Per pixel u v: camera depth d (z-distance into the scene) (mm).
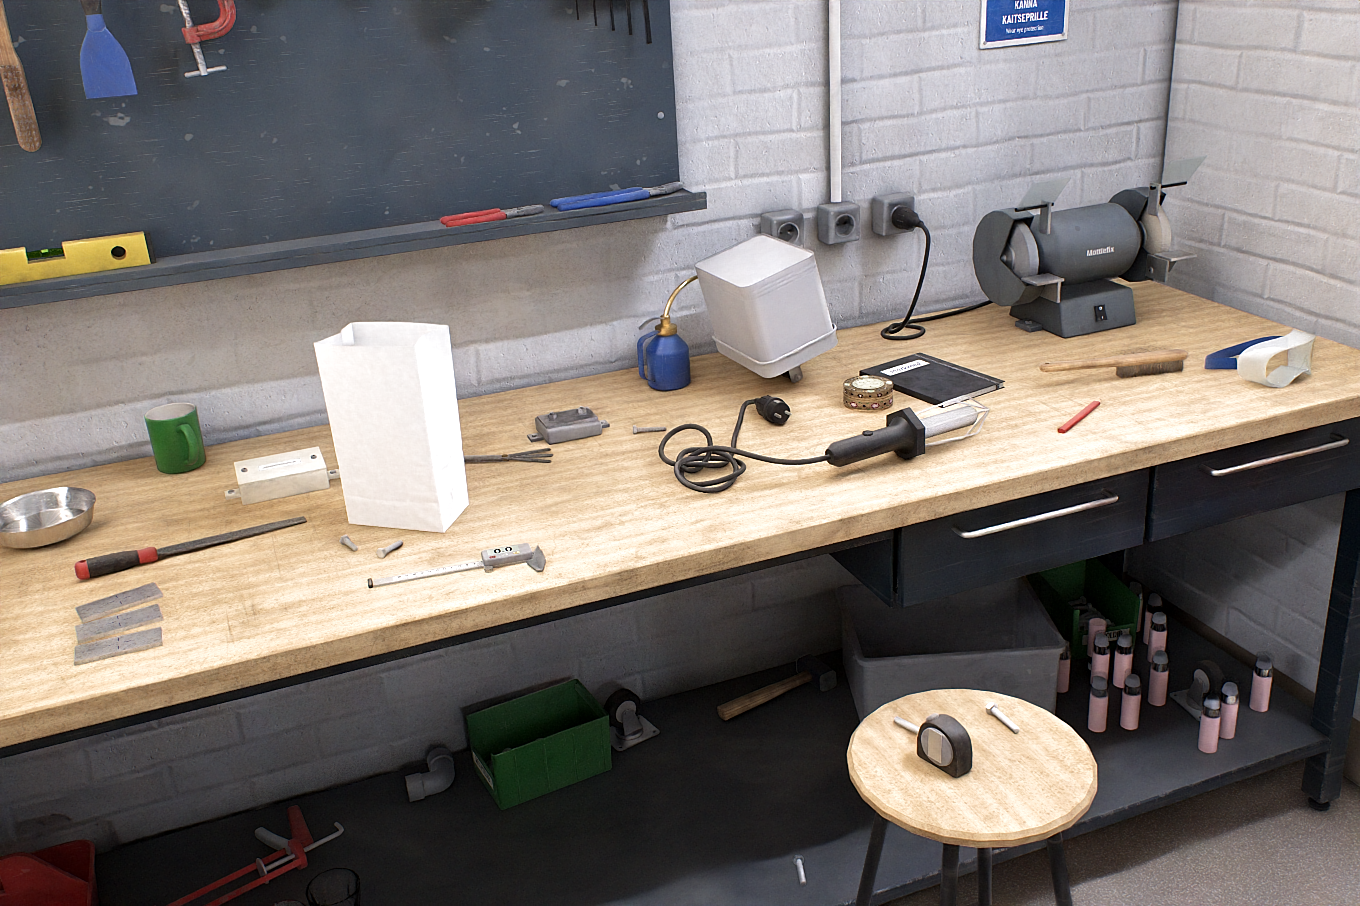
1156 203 2446
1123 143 2706
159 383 2148
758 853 2243
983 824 1624
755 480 1943
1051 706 2519
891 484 1902
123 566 1779
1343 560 2338
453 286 2277
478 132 2184
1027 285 2412
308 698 2444
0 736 1476
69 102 1945
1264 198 2514
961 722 1822
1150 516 2087
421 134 2150
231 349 2172
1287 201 2464
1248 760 2404
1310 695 2653
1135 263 2542
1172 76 2678
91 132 1969
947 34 2469
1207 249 2678
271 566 1773
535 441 2133
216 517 1931
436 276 2259
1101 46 2605
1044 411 2130
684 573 1747
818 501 1863
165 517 1941
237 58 2009
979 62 2515
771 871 2200
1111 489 2029
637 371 2426
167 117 2001
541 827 2338
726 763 2479
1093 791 1679
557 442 2118
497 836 2323
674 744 2544
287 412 2243
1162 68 2678
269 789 2478
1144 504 2066
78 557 1833
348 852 2308
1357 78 2273
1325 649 2418
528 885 2202
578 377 2425
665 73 2270
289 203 2110
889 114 2480
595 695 2685
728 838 2282
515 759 2359
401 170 2158
